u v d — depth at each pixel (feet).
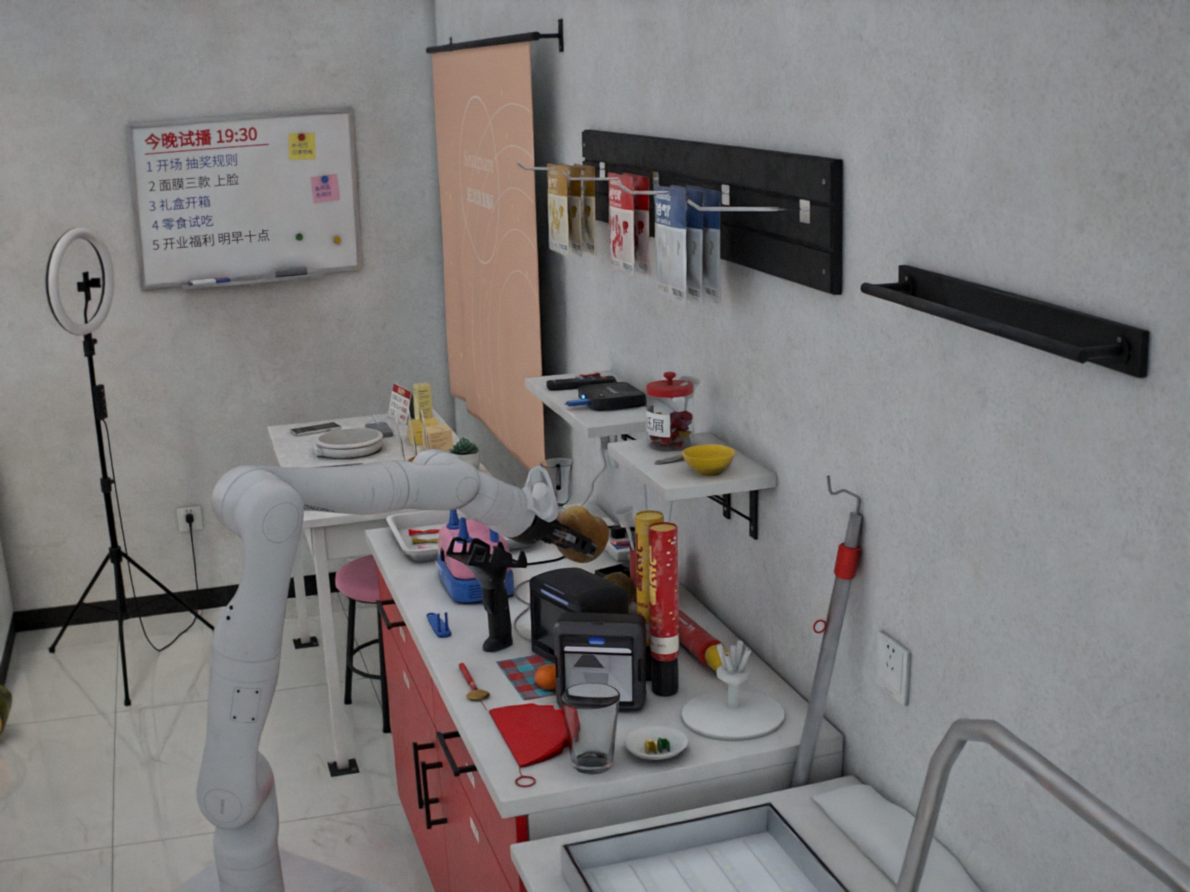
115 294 14.439
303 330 15.198
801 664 7.376
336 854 10.568
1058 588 5.010
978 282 5.313
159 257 14.450
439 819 8.549
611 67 9.265
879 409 6.232
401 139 14.982
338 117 14.664
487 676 7.763
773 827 6.242
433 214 15.316
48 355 14.371
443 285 15.565
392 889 6.713
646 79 8.640
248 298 14.912
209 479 15.292
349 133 14.747
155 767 11.957
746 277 7.513
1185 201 4.085
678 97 8.152
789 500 7.305
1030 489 5.128
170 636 14.883
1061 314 4.742
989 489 5.410
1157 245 4.247
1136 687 4.593
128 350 14.638
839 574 6.534
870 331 6.227
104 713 13.016
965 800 5.813
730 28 7.292
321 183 14.793
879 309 6.121
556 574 7.901
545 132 11.018
